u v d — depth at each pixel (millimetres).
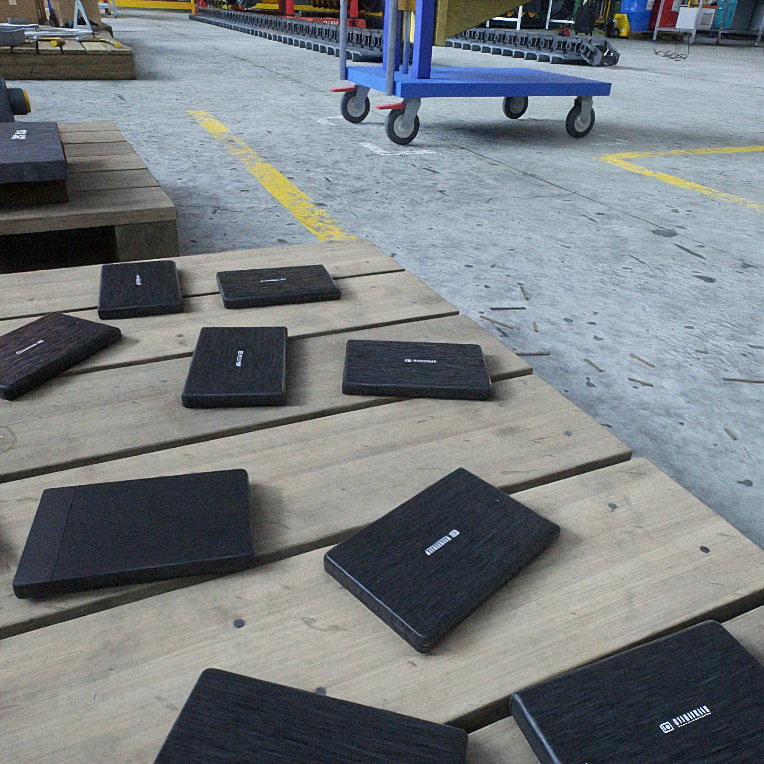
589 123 2490
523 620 347
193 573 359
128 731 286
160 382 542
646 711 290
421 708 301
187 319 647
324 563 365
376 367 552
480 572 357
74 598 348
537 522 394
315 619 342
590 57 5637
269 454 464
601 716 287
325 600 353
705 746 278
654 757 273
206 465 450
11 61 3250
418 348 586
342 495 429
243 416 503
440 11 2133
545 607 355
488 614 350
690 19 11136
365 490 434
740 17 14649
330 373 567
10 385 504
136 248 991
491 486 422
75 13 4457
